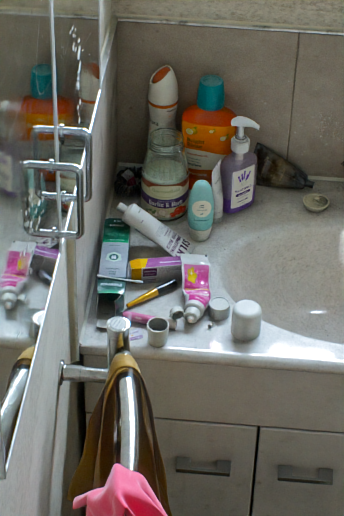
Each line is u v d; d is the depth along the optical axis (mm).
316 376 2037
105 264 2108
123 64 2260
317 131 2312
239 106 2293
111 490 1624
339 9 2167
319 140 2323
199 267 2122
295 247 2276
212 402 2095
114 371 1815
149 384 2082
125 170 2343
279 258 2269
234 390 2073
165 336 2013
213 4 2182
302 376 2040
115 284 2071
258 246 2247
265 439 2138
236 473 2197
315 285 2295
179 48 2230
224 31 2202
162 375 2066
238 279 2212
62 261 1839
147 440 1936
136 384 1831
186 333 2049
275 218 2281
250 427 2125
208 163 2288
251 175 2256
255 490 2220
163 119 2258
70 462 2110
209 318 2077
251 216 2284
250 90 2271
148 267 2118
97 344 2025
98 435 1918
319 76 2240
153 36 2220
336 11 2170
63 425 1986
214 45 2221
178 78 2268
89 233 2049
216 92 2201
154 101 2237
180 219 2273
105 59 2098
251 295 2230
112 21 2193
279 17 2186
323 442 2130
